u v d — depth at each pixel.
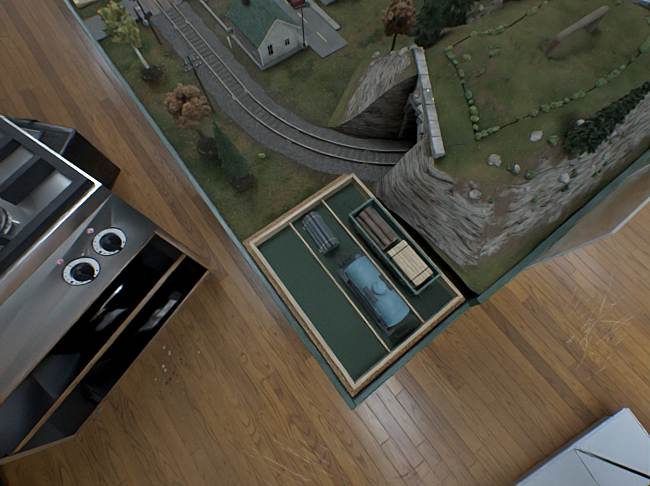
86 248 0.739
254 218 0.680
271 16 0.731
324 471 1.253
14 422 0.953
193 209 1.610
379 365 0.558
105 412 1.308
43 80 1.863
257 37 0.755
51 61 1.911
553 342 1.427
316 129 0.752
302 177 0.715
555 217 0.611
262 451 1.272
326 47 0.841
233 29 0.825
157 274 1.107
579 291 1.505
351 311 0.611
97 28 0.847
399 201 0.635
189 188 1.649
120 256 0.812
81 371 1.002
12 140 0.709
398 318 0.528
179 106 0.599
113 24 0.659
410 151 0.584
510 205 0.532
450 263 0.601
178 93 0.598
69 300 0.754
